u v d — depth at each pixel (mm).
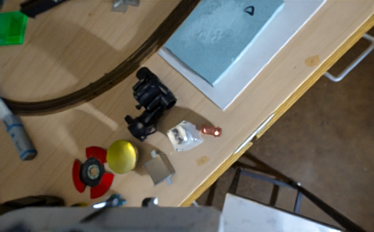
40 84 579
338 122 1221
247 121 384
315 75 439
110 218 159
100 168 472
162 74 456
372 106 1179
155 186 425
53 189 512
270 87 379
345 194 1163
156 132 441
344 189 1168
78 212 172
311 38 367
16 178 559
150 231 143
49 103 547
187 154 413
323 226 470
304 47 369
